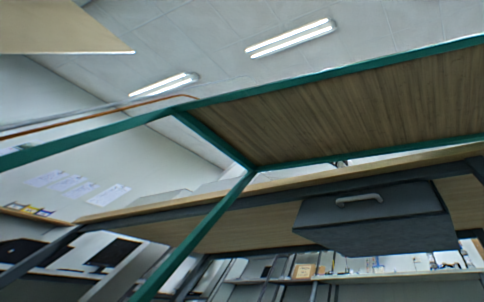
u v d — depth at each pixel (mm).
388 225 391
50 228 1710
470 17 1708
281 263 2550
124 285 830
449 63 320
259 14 1696
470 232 770
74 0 1564
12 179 1644
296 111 395
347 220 394
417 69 327
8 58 1879
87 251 1834
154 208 645
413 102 378
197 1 1627
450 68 326
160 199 806
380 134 444
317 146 475
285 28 1777
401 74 334
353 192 468
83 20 1165
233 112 397
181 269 2181
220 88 2245
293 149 484
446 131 436
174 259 297
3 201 1570
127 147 2413
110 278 807
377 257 2132
